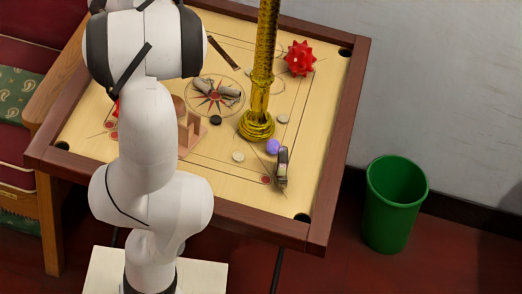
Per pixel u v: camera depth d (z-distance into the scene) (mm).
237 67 2282
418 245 2739
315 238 1854
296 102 2208
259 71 1976
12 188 2312
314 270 2617
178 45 1346
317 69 2318
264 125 2071
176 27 1349
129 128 1357
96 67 1338
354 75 2286
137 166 1418
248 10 2449
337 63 2349
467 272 2678
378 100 2641
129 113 1346
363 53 2364
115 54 1331
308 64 2248
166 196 1551
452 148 2670
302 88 2252
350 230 2753
